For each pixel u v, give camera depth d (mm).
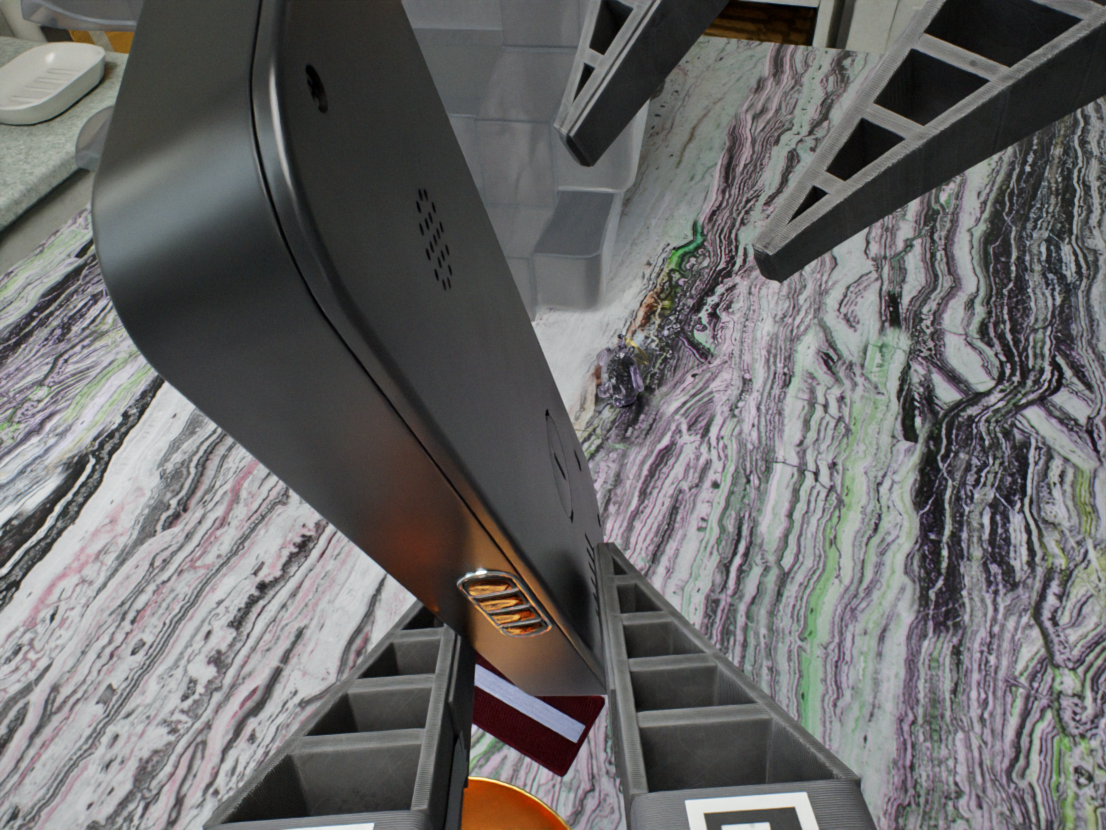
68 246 595
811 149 621
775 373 473
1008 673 352
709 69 711
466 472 104
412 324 93
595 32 175
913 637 365
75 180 739
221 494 439
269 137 68
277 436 95
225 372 83
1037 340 478
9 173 697
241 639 383
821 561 392
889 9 1230
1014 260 525
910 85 155
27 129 745
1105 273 512
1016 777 325
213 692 367
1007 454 427
